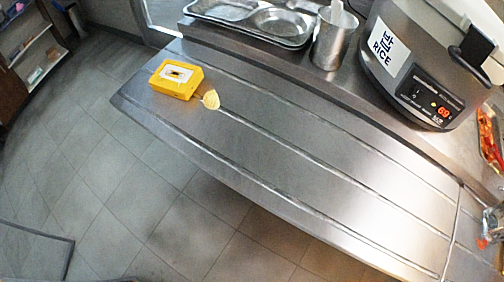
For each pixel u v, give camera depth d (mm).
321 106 555
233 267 1113
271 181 465
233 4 680
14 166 1337
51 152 1416
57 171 1340
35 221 1136
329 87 540
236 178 468
